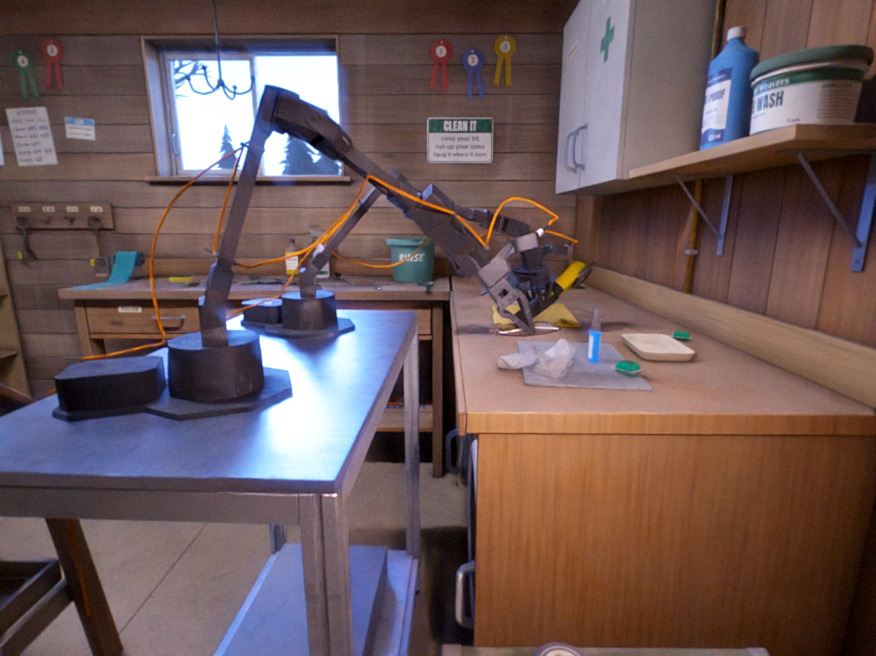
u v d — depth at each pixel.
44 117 2.421
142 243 2.555
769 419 0.714
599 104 1.411
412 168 2.456
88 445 0.535
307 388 0.719
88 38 2.342
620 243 1.852
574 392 0.801
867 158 0.769
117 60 2.362
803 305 0.905
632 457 0.739
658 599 0.795
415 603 1.485
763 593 0.790
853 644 0.792
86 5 2.311
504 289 0.794
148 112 2.414
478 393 0.796
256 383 0.688
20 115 2.420
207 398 0.643
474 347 1.089
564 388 0.820
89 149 2.454
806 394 0.793
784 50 0.959
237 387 0.656
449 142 2.418
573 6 2.286
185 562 1.662
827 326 0.848
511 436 0.734
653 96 1.229
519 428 0.723
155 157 2.459
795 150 0.736
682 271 1.368
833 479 0.743
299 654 1.031
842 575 0.780
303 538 0.478
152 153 2.459
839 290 0.822
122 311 2.057
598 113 1.420
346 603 0.522
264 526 1.860
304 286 1.063
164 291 2.001
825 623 0.801
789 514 0.757
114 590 1.536
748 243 1.071
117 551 1.717
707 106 0.975
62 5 2.312
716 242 1.196
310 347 0.954
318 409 0.638
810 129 0.646
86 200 2.510
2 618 1.020
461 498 2.050
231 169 2.595
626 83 1.224
